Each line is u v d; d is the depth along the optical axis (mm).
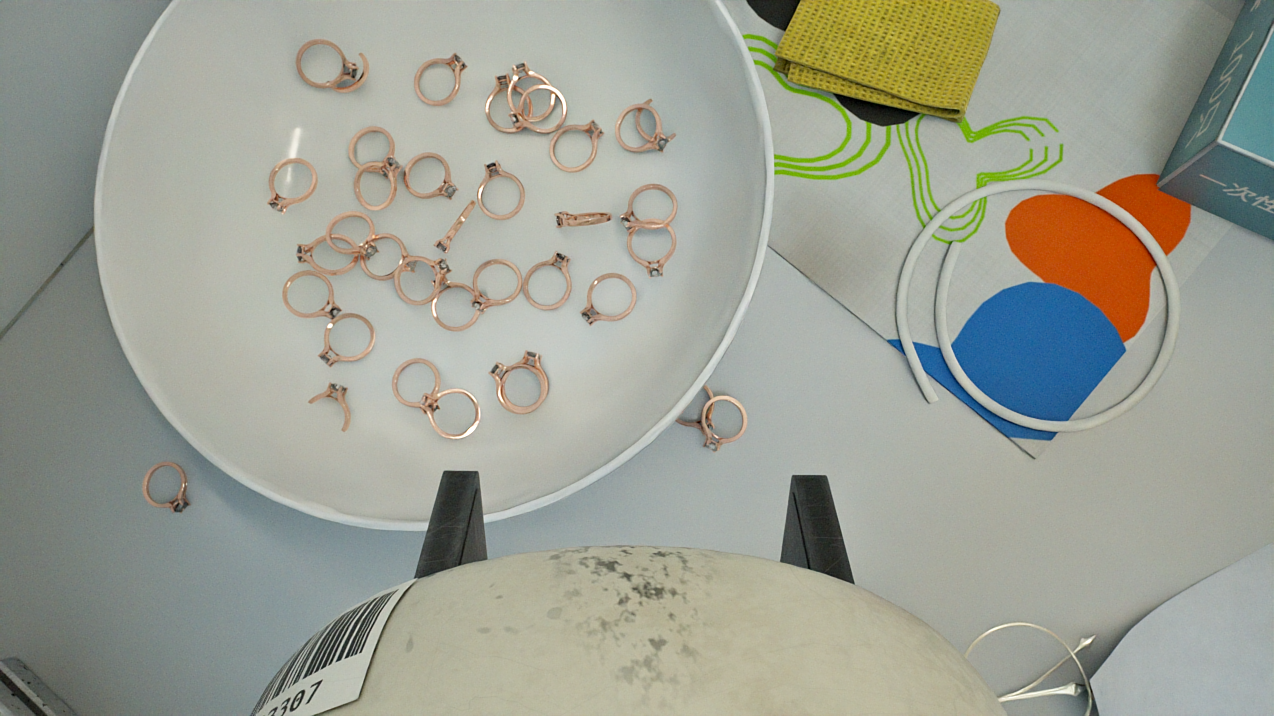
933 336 399
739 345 408
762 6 428
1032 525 386
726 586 79
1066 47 413
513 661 71
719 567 81
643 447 307
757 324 409
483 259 397
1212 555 378
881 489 393
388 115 410
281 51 391
